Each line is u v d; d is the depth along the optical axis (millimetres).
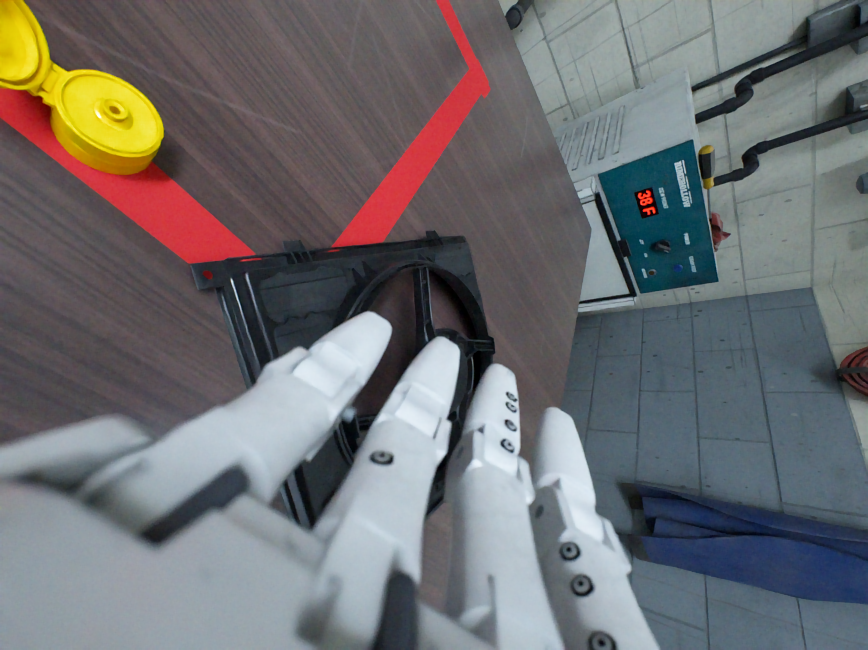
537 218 455
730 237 1444
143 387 141
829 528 971
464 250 288
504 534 53
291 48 210
